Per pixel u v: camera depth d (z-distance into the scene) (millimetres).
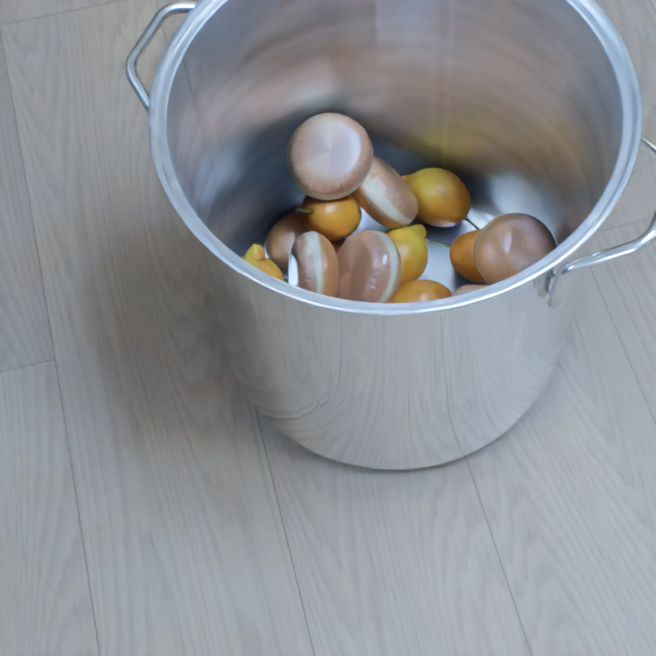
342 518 1216
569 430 1250
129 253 1375
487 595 1174
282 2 1122
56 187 1423
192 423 1273
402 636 1159
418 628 1162
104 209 1405
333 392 1079
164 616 1178
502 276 1241
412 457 1192
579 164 1151
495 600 1171
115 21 1539
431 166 1359
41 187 1424
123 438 1268
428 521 1211
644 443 1240
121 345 1320
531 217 1259
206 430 1268
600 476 1226
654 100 1443
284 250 1312
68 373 1307
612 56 1021
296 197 1365
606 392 1269
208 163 1167
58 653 1167
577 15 1050
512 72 1177
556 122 1167
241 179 1257
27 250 1383
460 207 1326
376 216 1280
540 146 1217
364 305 919
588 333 1302
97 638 1172
